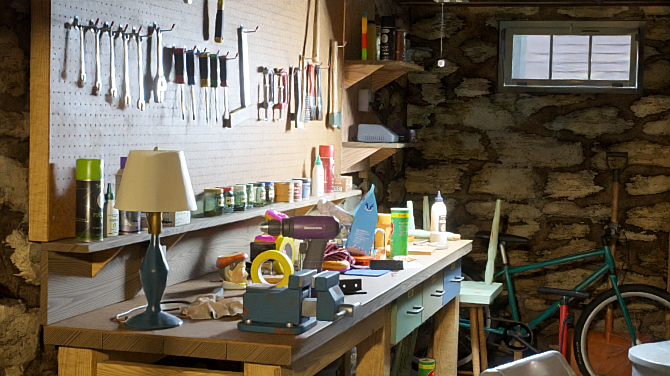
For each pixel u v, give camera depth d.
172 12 3.215
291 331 2.587
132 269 3.043
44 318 2.629
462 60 6.380
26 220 2.657
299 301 2.619
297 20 4.302
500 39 6.401
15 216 2.591
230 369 3.630
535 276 6.316
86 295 2.804
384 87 6.001
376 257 3.932
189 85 3.350
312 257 2.913
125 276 3.005
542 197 6.300
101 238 2.679
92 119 2.790
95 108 2.803
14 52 2.565
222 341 2.508
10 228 2.605
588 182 6.207
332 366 3.309
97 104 2.812
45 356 2.773
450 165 6.421
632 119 6.141
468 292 4.954
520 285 6.340
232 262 3.250
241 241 3.830
